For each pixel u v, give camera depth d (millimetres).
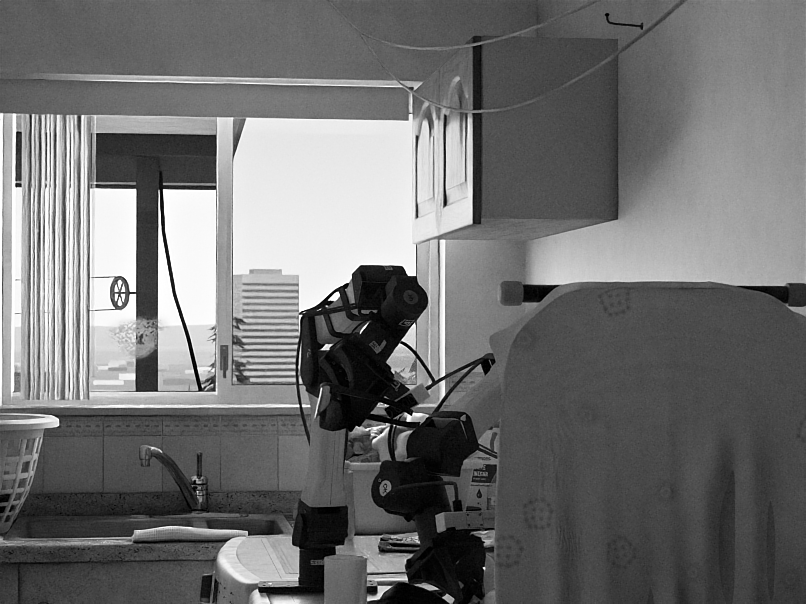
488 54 3857
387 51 4672
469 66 3890
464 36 4700
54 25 4557
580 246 4237
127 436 4707
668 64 3517
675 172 3466
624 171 3843
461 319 4838
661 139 3563
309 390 2997
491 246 4853
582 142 3882
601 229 4038
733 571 2428
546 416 2406
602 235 4029
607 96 3891
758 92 2991
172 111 4683
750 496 2427
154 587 4118
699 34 3317
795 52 2819
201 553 4104
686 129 3396
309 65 4643
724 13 3172
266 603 2894
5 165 4774
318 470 2988
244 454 4746
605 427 2415
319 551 3019
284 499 4745
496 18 4712
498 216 3854
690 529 2418
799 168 2799
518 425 2400
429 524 2605
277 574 3202
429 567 2594
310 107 4732
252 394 4863
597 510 2403
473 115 3852
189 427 4727
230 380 4855
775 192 2907
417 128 4658
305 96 4731
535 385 2407
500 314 4853
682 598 2407
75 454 4686
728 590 2425
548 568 2389
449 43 4694
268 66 4629
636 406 2425
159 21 4593
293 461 4763
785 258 2860
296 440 4765
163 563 4122
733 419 2437
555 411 2407
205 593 3488
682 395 2434
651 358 2433
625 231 3832
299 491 4752
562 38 3879
